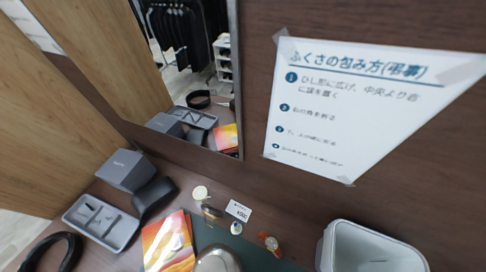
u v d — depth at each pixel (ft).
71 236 1.599
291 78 0.614
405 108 0.528
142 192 1.756
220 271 0.745
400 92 0.501
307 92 0.628
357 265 1.366
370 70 0.492
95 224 1.707
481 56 0.383
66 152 1.760
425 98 0.486
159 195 1.746
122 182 1.640
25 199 1.572
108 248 1.518
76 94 1.694
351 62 0.497
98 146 2.041
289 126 0.797
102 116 1.983
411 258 1.052
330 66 0.529
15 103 1.348
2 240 4.354
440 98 0.471
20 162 1.471
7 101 1.308
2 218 4.731
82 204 1.863
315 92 0.615
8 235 4.424
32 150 1.519
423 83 0.462
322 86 0.587
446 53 0.403
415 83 0.470
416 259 1.024
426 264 0.980
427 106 0.499
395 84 0.492
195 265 0.863
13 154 1.419
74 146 1.810
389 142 0.639
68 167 1.816
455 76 0.425
